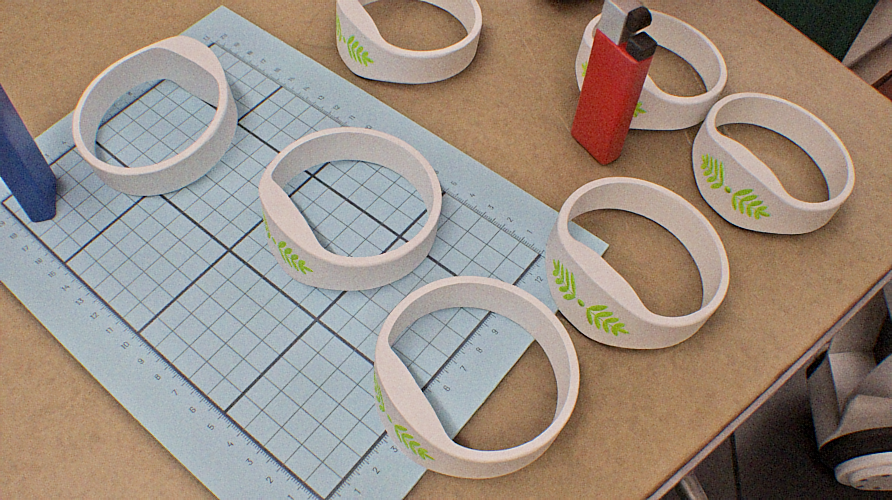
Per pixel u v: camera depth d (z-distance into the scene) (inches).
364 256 11.89
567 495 10.09
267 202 10.85
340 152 12.61
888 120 14.16
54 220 12.07
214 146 12.27
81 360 10.75
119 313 11.19
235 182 12.60
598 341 11.11
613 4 10.87
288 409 10.49
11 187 11.18
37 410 10.42
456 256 11.95
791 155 13.53
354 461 10.13
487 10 15.34
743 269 12.14
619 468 10.31
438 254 11.95
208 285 11.51
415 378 10.82
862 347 35.26
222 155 12.61
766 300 11.83
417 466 10.12
